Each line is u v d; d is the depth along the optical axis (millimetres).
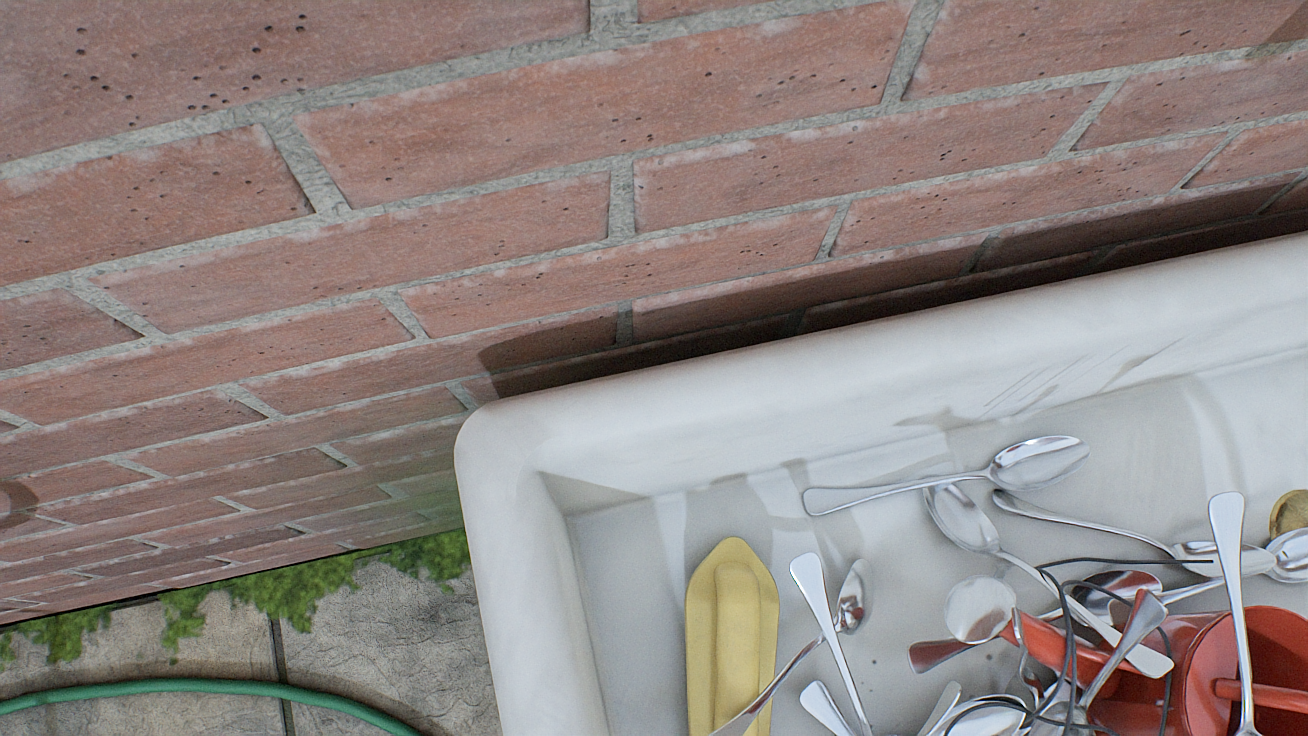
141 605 1034
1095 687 518
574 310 502
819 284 540
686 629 584
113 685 994
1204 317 497
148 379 450
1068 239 564
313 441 614
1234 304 496
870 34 310
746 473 631
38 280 340
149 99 257
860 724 561
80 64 236
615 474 528
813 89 337
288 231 353
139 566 870
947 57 332
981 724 565
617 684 606
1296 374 674
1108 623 615
